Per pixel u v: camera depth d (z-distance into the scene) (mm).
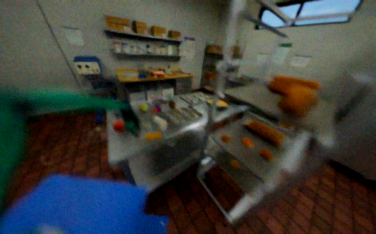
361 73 1622
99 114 2322
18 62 1614
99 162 1455
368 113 256
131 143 693
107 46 2134
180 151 1450
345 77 1750
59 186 485
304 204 1218
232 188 1312
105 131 1988
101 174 1323
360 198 1314
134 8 2091
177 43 2918
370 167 1354
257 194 684
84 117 2304
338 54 1747
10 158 211
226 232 976
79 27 1806
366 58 1557
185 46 3099
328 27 1755
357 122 272
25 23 1493
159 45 2687
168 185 1282
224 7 3066
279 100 641
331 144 320
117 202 456
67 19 1693
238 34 2955
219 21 3306
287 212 1140
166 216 1038
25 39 1555
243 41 2898
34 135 1756
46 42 1681
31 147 1557
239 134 908
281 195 1283
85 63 1605
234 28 474
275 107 541
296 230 1020
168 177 1140
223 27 3253
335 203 1246
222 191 1273
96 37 1983
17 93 211
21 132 220
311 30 1909
